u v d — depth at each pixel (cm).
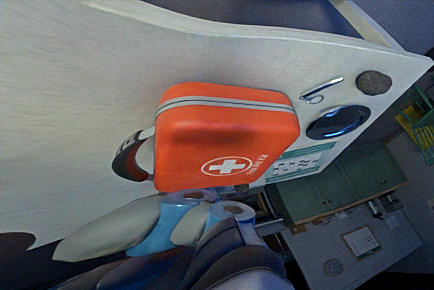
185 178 24.0
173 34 14.5
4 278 215.5
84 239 6.4
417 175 319.4
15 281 235.1
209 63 18.7
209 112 18.1
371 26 46.1
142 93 17.9
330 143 58.7
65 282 7.4
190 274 5.2
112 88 16.8
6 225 31.0
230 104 20.7
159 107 16.3
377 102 48.6
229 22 70.4
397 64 37.4
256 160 29.4
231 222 6.7
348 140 64.1
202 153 20.6
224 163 25.5
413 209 331.4
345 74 33.7
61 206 31.1
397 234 310.8
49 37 13.5
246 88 24.3
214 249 5.5
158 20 13.9
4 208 27.5
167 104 16.1
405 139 329.5
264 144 26.1
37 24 13.0
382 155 335.9
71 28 13.3
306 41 23.8
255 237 6.7
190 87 17.9
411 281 349.4
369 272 240.8
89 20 13.1
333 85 35.1
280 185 220.3
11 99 16.3
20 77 15.2
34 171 23.2
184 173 22.6
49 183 25.6
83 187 28.4
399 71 40.0
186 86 17.8
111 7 12.9
